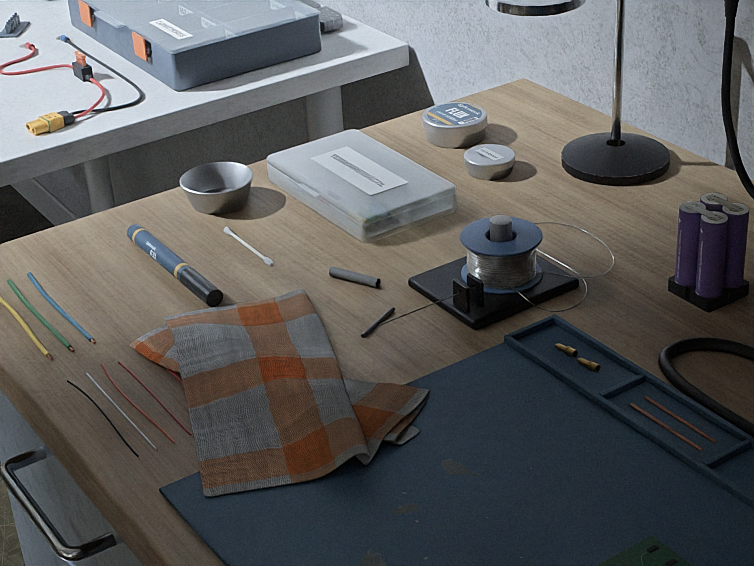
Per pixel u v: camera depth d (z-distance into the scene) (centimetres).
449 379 89.7
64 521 102.5
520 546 75.3
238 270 104.3
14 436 107.5
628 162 113.9
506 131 123.7
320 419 84.3
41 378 92.8
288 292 101.0
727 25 103.3
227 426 86.6
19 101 141.6
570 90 130.2
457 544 75.8
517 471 81.0
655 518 76.7
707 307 95.5
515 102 129.3
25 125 136.0
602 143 116.3
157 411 88.8
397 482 80.7
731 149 107.0
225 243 108.1
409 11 148.8
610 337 93.5
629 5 119.7
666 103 119.8
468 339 94.3
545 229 107.3
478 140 121.7
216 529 77.9
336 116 154.8
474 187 114.3
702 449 81.9
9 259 107.7
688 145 119.1
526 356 91.4
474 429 84.8
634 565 73.3
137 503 80.8
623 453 82.0
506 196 112.6
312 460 82.5
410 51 151.2
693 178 113.7
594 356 91.1
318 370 90.2
